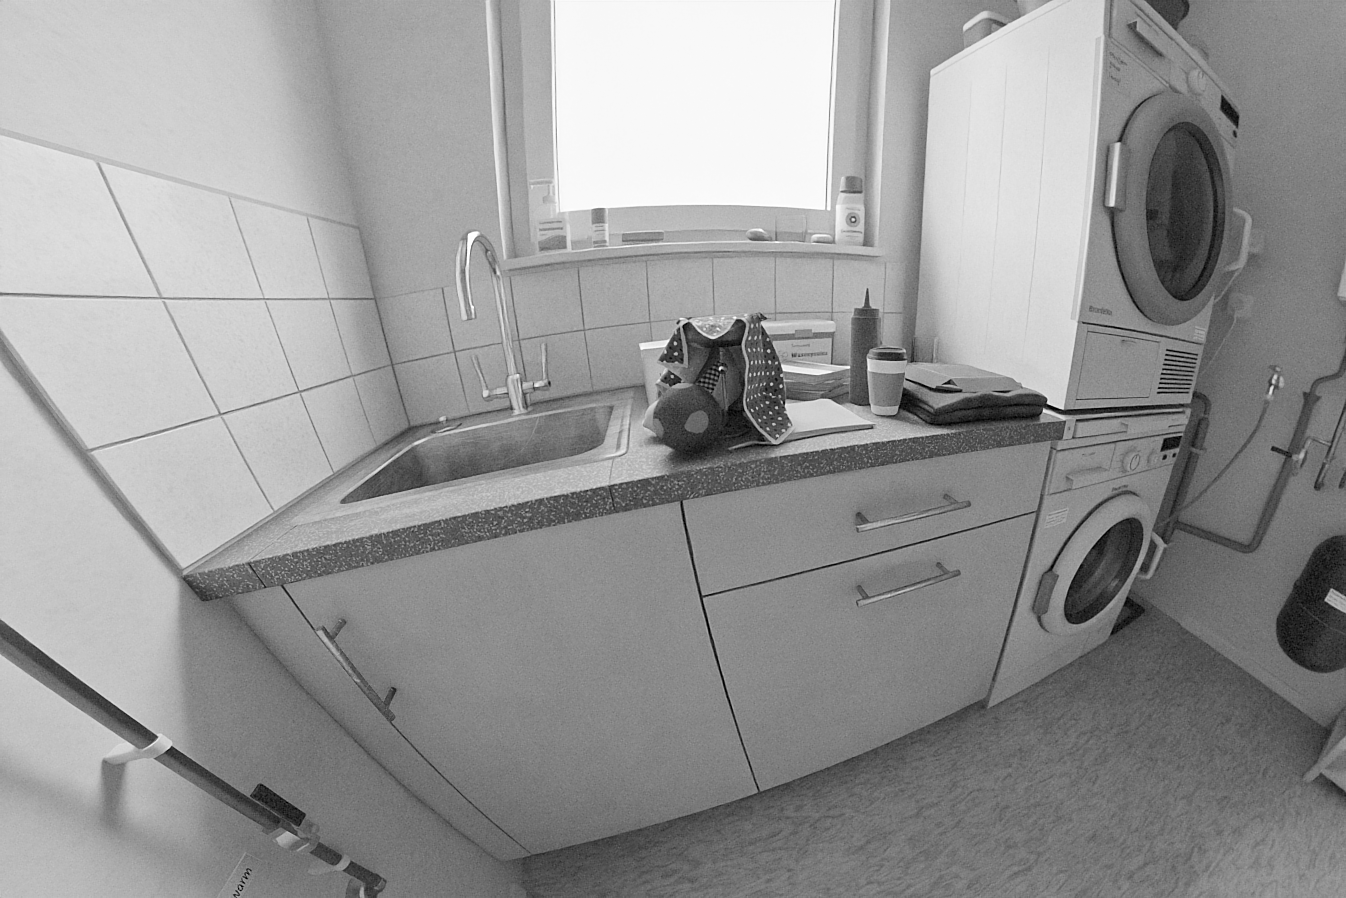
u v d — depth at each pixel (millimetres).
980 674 1071
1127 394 881
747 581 613
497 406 766
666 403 478
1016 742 1121
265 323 303
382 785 394
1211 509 1388
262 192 277
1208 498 1392
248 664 253
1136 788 959
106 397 145
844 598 720
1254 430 1143
